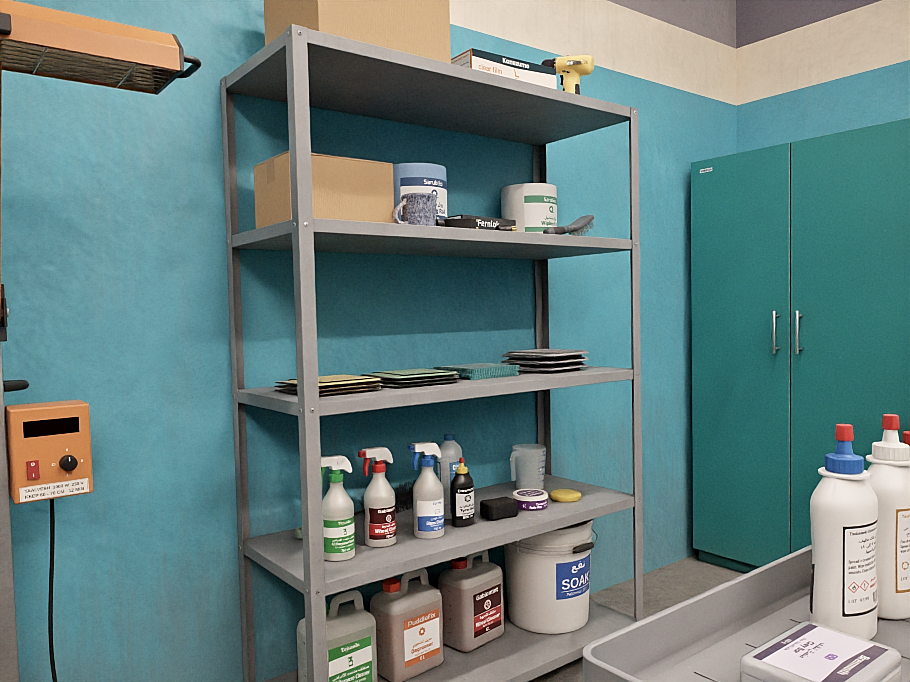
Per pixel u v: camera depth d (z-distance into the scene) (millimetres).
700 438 3182
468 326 2479
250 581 2007
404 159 2301
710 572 3110
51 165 1694
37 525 1695
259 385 2022
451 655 2162
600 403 2910
